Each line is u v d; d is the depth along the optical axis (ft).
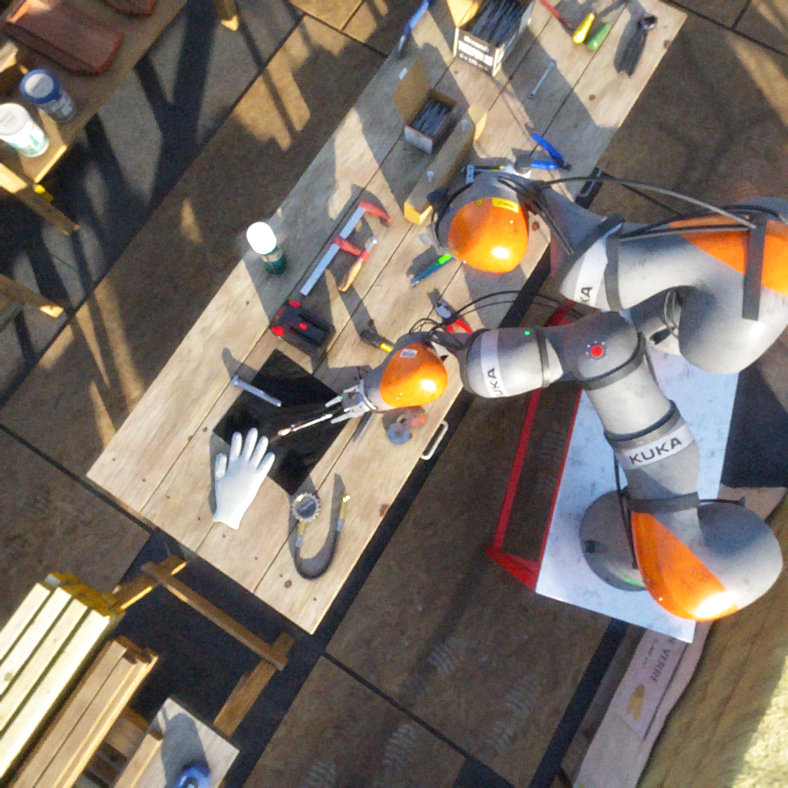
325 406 4.503
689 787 4.604
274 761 6.447
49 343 7.558
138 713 6.187
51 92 6.718
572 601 4.172
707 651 5.258
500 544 6.489
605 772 5.577
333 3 8.622
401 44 5.113
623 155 8.023
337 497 4.356
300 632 6.469
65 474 7.159
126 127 8.242
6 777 4.529
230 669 6.683
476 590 6.808
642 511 3.049
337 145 5.001
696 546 2.874
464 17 4.895
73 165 8.119
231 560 4.266
